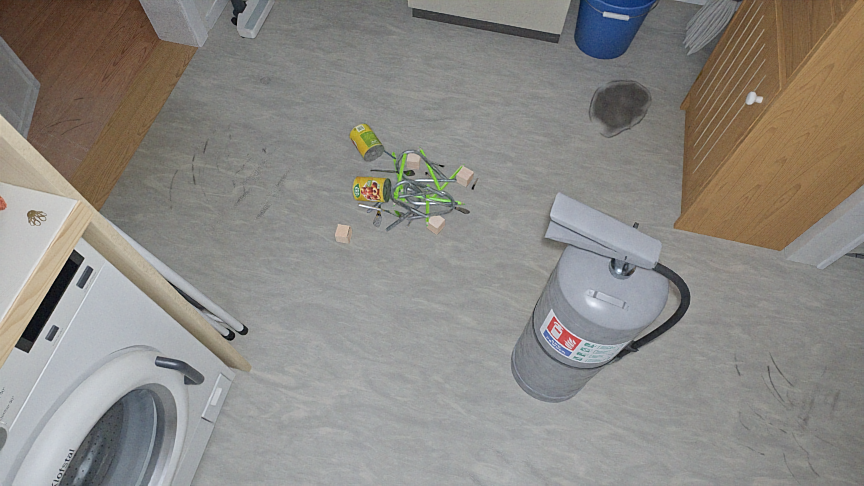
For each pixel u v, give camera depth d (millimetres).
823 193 1466
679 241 1743
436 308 1633
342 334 1594
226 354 1404
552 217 908
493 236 1745
